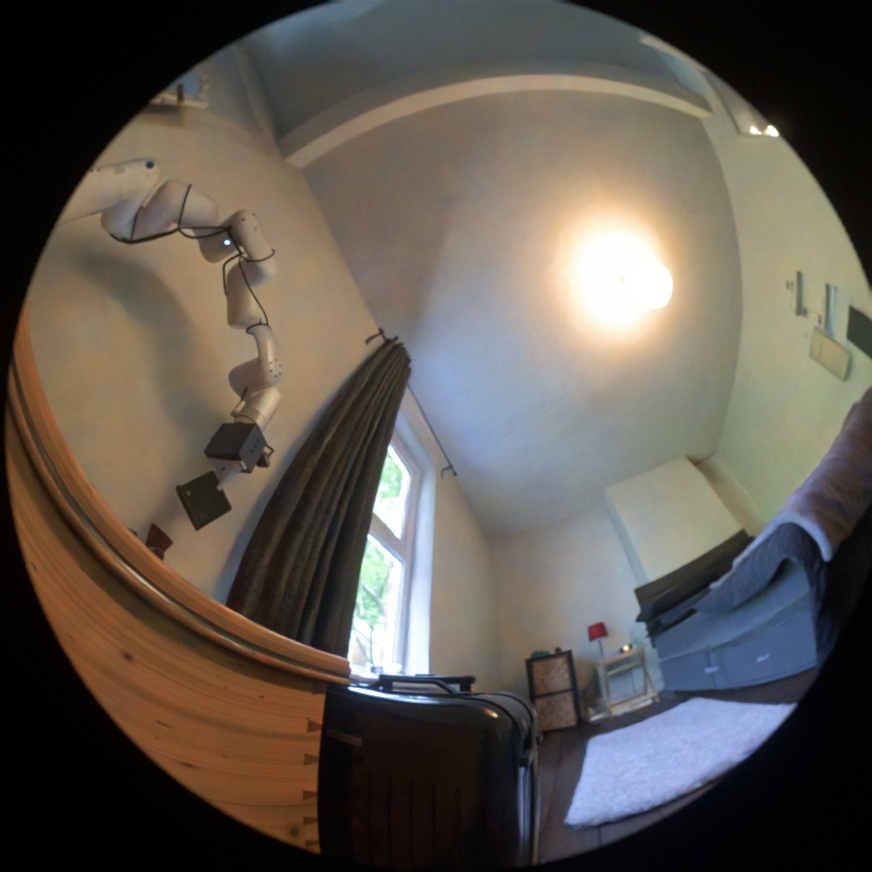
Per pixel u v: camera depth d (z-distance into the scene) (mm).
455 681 301
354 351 1381
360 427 975
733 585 487
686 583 1251
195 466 415
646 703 883
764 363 1359
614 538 2640
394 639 1074
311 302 1058
